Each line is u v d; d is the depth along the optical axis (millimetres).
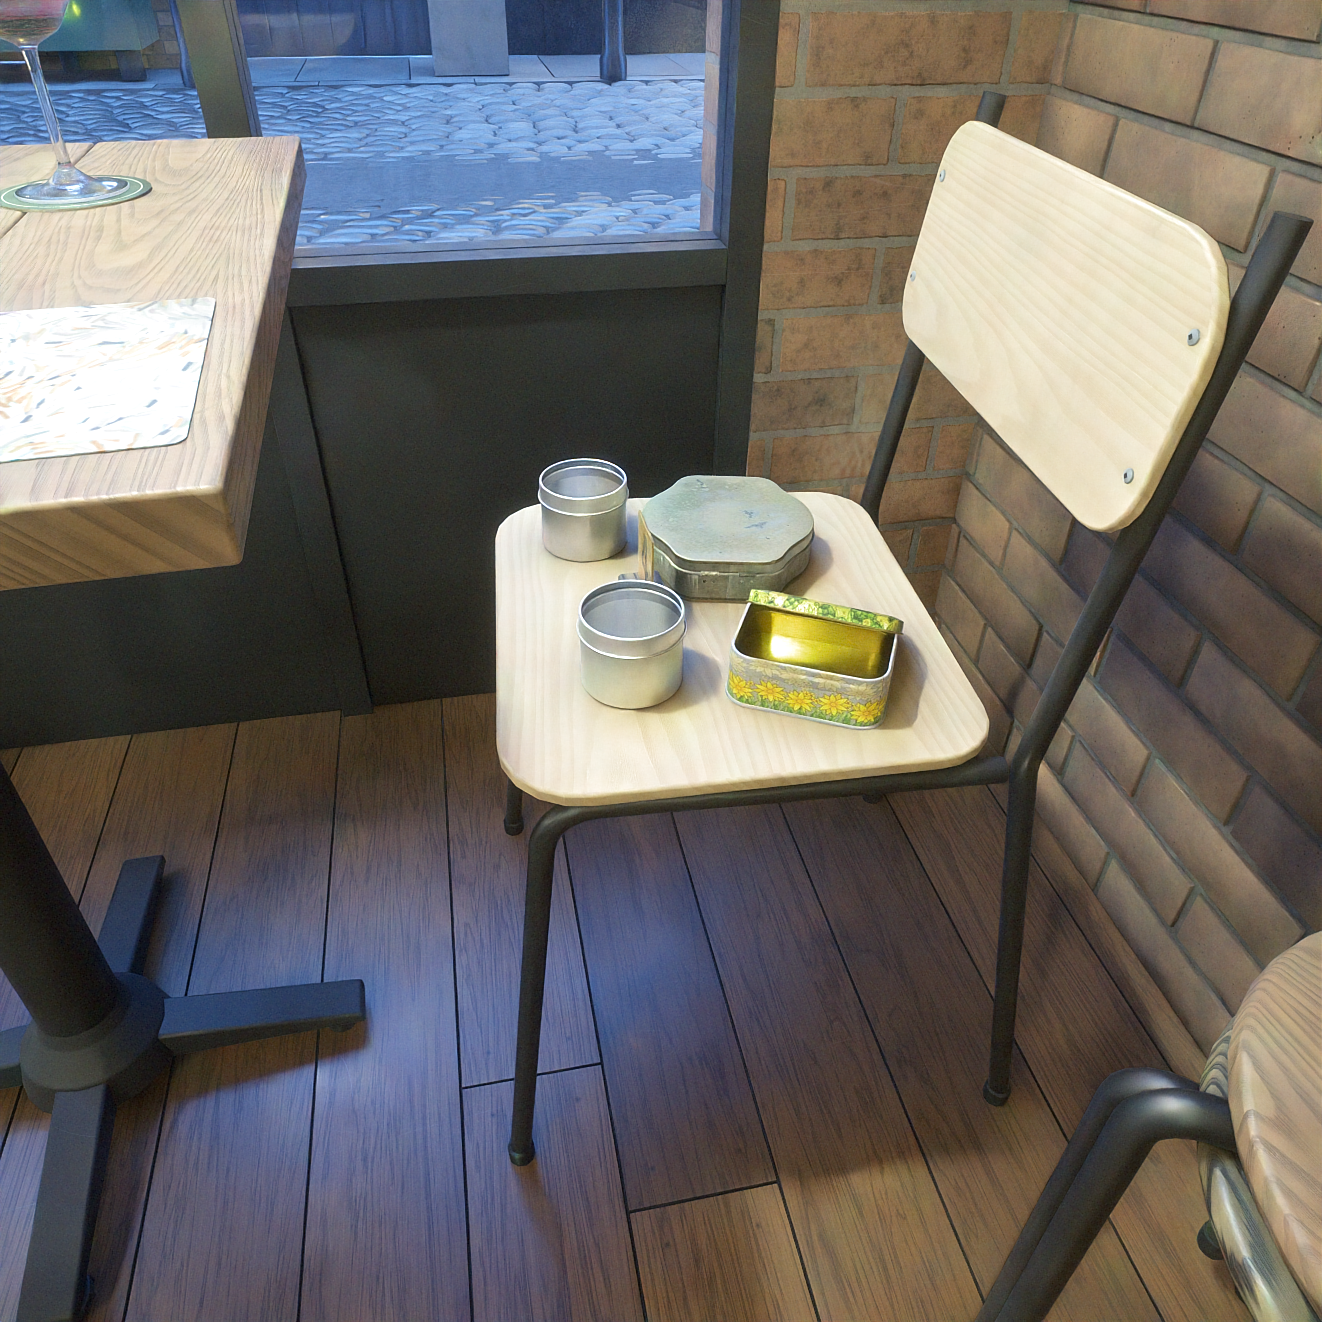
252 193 660
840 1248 849
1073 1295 822
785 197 1078
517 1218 865
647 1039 1002
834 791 681
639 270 1098
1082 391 614
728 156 1062
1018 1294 607
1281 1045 461
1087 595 1103
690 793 661
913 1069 980
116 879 1153
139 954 1022
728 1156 910
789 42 990
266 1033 967
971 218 762
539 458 1226
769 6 971
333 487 1195
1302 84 752
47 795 1258
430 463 1201
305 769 1301
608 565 867
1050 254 655
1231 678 895
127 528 340
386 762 1313
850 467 1299
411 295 1066
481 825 1227
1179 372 531
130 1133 919
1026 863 753
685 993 1044
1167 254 544
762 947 1091
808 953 1085
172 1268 830
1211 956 961
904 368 905
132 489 336
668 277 1109
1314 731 816
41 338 444
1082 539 1092
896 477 1322
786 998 1041
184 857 1180
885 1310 812
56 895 819
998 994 855
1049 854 1202
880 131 1057
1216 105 837
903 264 1149
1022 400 681
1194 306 522
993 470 1261
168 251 554
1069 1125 937
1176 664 965
